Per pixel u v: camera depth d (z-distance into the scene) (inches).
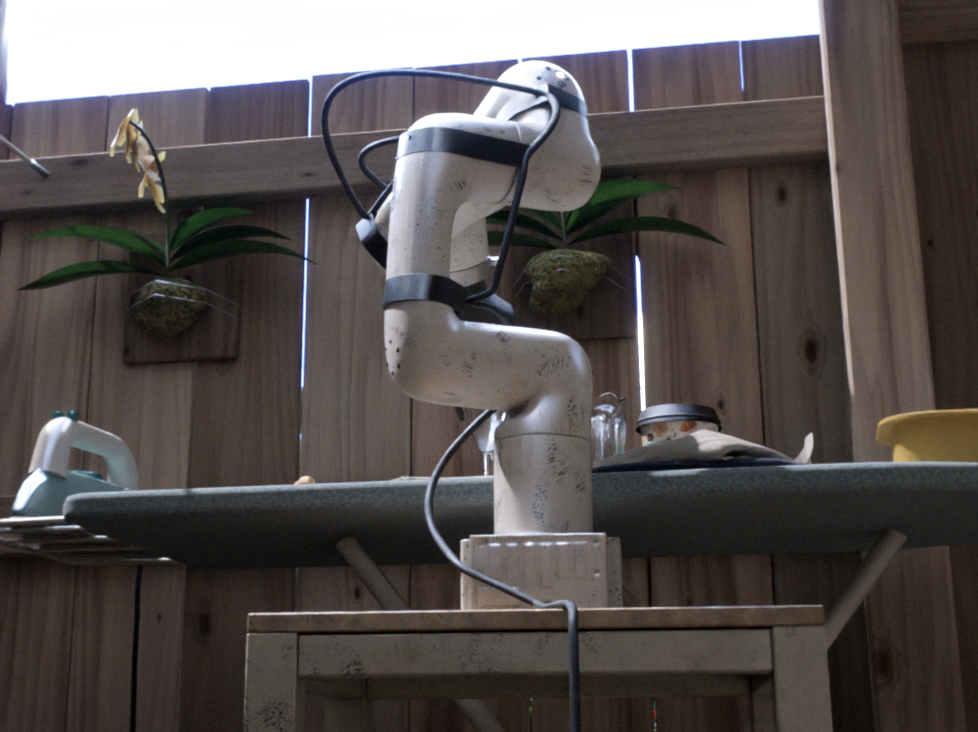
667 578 75.50
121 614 80.02
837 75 76.12
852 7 77.02
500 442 53.37
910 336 71.74
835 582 74.00
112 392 83.74
